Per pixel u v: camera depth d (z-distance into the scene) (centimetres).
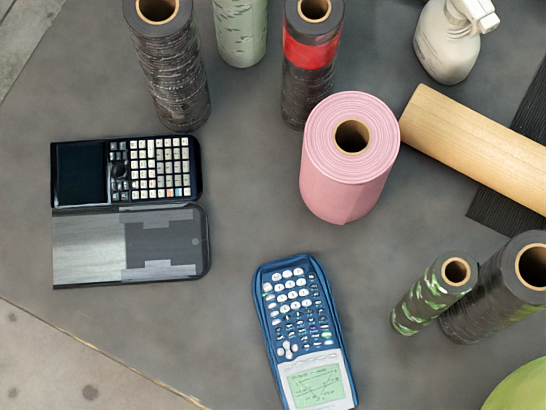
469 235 123.0
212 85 127.3
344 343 118.7
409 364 119.6
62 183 123.1
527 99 126.6
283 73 112.2
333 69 109.6
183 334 120.4
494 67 127.8
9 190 124.3
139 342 120.2
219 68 127.8
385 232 123.1
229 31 117.1
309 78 107.9
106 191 122.9
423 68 127.8
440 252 122.6
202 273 121.7
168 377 119.3
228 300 121.3
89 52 128.3
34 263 122.3
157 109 120.8
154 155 124.4
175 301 121.3
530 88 127.0
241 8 110.5
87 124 126.2
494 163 118.0
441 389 119.0
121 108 126.6
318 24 97.0
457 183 124.5
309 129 106.1
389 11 129.5
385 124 106.3
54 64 127.9
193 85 111.9
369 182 105.8
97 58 128.1
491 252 122.6
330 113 106.5
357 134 110.4
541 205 118.4
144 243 122.6
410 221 123.4
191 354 119.9
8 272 122.0
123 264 122.1
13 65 221.2
